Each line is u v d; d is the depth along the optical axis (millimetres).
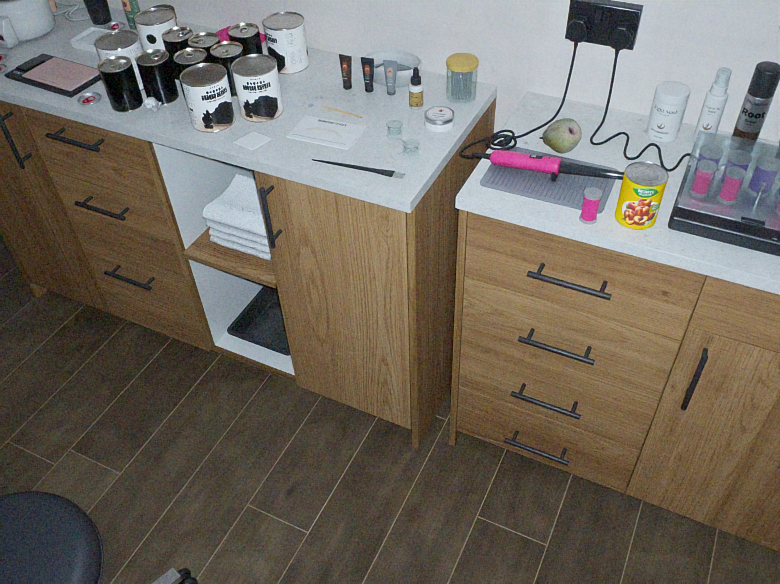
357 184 1477
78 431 2154
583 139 1566
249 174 2151
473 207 1433
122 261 2127
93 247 2150
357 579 1806
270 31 1749
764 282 1250
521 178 1469
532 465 2020
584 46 1588
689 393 1467
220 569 1837
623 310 1460
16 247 2378
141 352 2369
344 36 1851
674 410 1581
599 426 1729
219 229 1922
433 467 2026
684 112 1513
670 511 1908
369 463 2042
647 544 1845
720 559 1811
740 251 1294
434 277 1729
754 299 1306
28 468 2069
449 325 1993
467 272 1589
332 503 1958
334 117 1665
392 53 1799
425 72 1801
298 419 2158
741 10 1403
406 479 2002
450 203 1674
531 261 1485
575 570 1804
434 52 1765
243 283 2299
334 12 1817
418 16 1721
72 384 2283
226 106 1616
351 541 1878
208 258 1943
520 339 1590
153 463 2067
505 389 1798
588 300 1485
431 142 1577
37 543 1323
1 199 2210
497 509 1929
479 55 1716
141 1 2083
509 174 1480
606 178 1459
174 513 1952
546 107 1664
